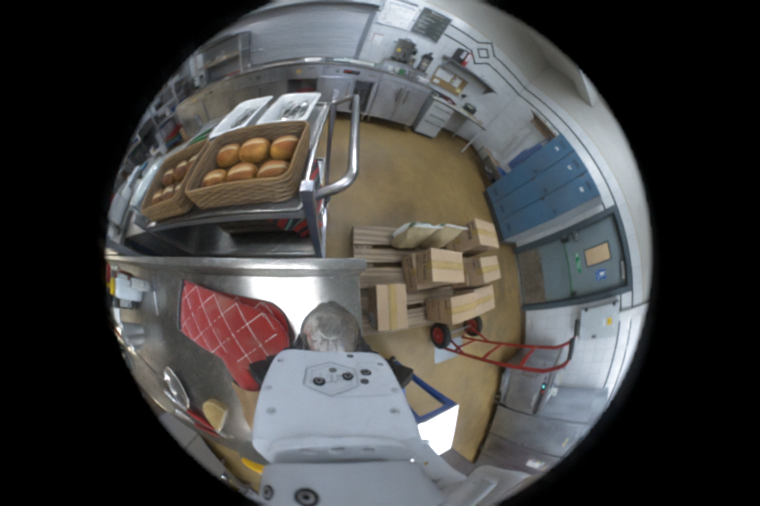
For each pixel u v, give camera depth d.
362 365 0.106
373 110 1.572
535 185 1.227
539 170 1.103
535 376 0.803
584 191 0.539
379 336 1.148
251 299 0.240
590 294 0.673
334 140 1.531
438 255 0.901
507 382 1.200
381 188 1.518
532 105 0.900
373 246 1.328
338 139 1.553
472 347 1.379
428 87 1.176
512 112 1.389
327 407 0.054
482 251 1.209
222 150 0.209
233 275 0.249
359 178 1.473
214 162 0.216
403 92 1.286
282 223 0.469
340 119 1.686
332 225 1.266
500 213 1.885
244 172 0.222
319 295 0.304
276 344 0.213
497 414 1.045
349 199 1.376
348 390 0.073
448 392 1.159
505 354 1.530
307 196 0.243
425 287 1.024
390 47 0.836
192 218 0.188
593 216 0.600
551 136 0.892
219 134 0.199
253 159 0.258
